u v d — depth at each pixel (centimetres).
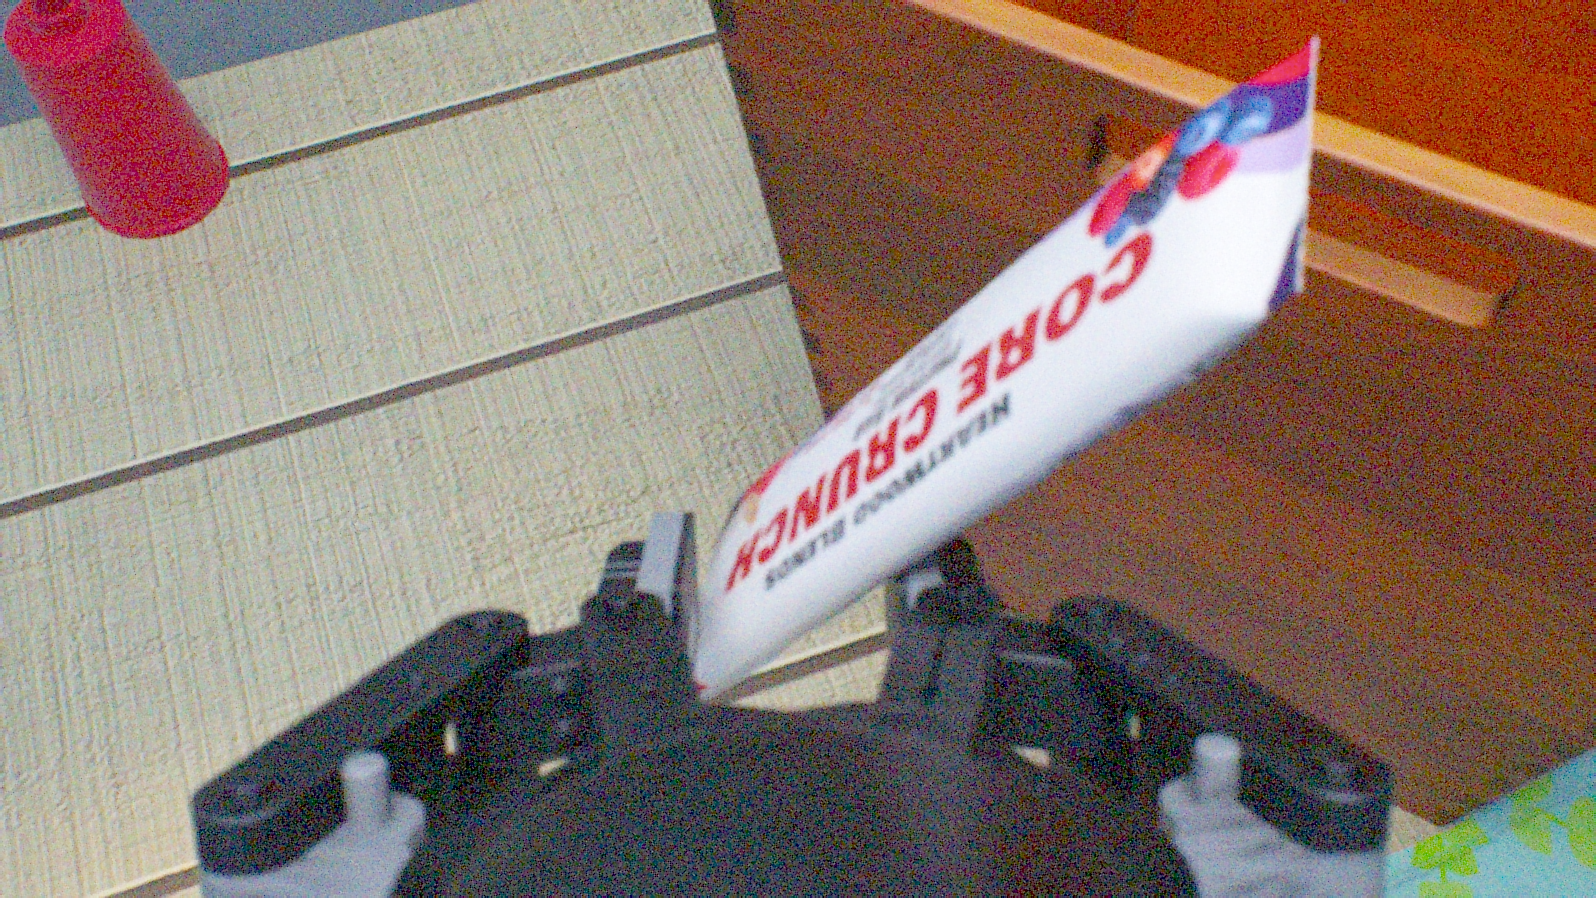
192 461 67.9
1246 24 64.9
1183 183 19.9
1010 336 21.8
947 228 41.0
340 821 18.8
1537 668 44.6
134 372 70.3
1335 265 34.8
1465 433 37.2
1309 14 63.1
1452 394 36.2
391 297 71.9
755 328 70.2
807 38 37.3
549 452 67.4
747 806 12.6
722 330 70.3
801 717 19.7
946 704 18.7
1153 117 33.4
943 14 34.2
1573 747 47.5
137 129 69.6
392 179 75.4
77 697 62.6
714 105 77.0
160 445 68.3
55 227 74.6
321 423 68.6
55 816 60.2
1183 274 18.8
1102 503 49.7
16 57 66.3
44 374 70.4
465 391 69.1
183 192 73.1
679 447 67.3
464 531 65.7
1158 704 20.1
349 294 72.0
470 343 70.4
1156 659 20.8
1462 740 50.9
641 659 20.1
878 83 37.3
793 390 68.5
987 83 35.3
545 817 13.7
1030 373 20.8
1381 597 45.7
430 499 66.5
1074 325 20.3
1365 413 38.5
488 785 22.0
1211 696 19.8
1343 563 45.2
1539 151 62.5
